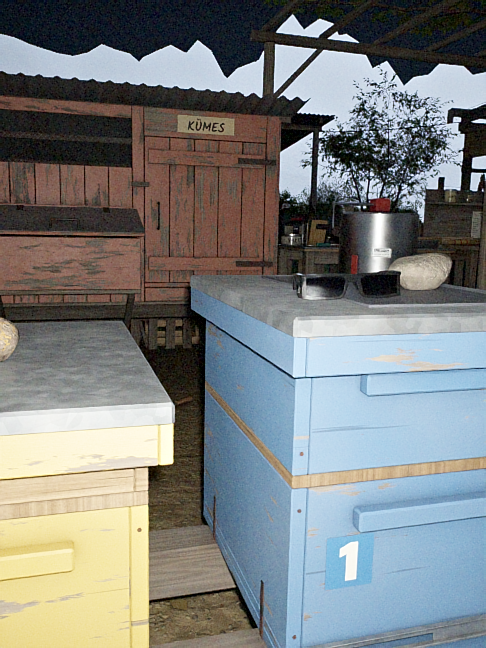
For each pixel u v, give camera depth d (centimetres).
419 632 86.3
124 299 313.7
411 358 74.4
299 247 393.5
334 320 70.4
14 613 70.3
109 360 86.9
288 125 955.2
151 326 428.0
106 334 107.3
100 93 290.9
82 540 71.1
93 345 97.3
